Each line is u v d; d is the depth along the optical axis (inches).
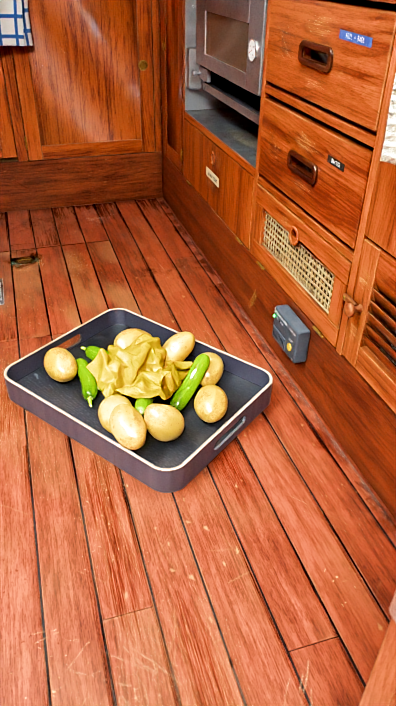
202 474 39.12
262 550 34.22
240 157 51.78
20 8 63.00
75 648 29.30
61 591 31.88
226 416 43.39
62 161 76.03
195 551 34.10
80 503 37.02
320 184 38.49
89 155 76.55
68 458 40.19
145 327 52.11
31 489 37.93
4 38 64.14
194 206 68.14
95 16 68.08
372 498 37.60
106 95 73.22
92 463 39.83
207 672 28.41
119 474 39.04
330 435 42.45
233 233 56.66
